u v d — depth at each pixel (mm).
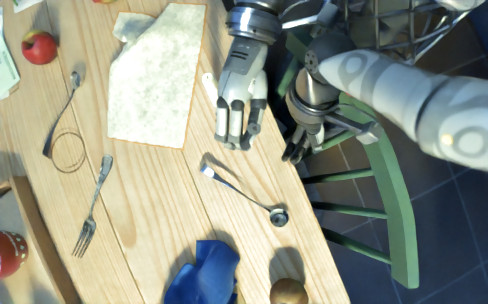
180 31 547
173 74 545
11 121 544
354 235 1252
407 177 1270
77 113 543
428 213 1255
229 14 327
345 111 475
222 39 552
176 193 529
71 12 562
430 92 197
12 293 505
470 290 1220
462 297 1218
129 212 527
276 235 522
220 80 339
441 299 1220
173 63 547
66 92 547
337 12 321
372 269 1238
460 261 1234
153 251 521
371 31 779
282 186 529
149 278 517
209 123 539
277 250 519
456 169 1271
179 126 537
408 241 411
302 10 1339
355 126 342
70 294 496
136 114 531
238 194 528
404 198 416
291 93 372
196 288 497
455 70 1310
